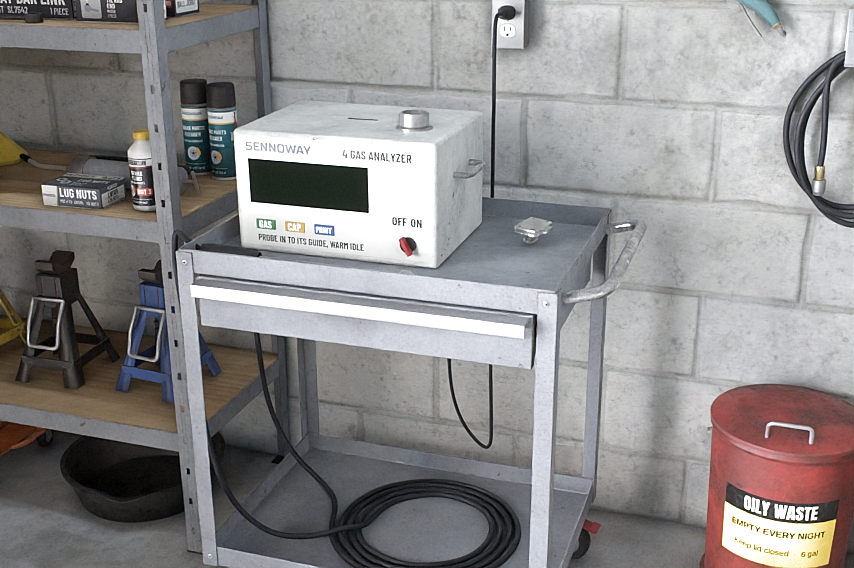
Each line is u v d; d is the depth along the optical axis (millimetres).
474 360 1869
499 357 1851
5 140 2676
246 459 2879
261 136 2018
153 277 2490
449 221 2035
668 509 2578
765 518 2140
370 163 1965
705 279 2364
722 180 2282
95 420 2448
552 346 1812
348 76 2474
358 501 2416
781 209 2266
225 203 2404
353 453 2627
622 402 2524
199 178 2531
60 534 2554
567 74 2313
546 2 2279
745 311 2359
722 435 2168
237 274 1968
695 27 2198
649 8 2214
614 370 2506
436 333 1875
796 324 2333
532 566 1970
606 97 2305
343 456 2623
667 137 2289
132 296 2878
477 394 2642
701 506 2549
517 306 1811
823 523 2129
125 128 2712
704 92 2234
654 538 2528
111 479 2778
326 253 2056
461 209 2101
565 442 2610
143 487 2741
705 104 2244
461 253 2083
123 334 2900
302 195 2031
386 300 1885
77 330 2927
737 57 2191
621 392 2517
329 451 2645
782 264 2300
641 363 2478
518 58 2335
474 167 2155
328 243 2047
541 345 1817
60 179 2354
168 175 2168
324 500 2438
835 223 2237
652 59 2246
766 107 2206
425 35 2384
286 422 2833
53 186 2310
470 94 2398
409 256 2002
